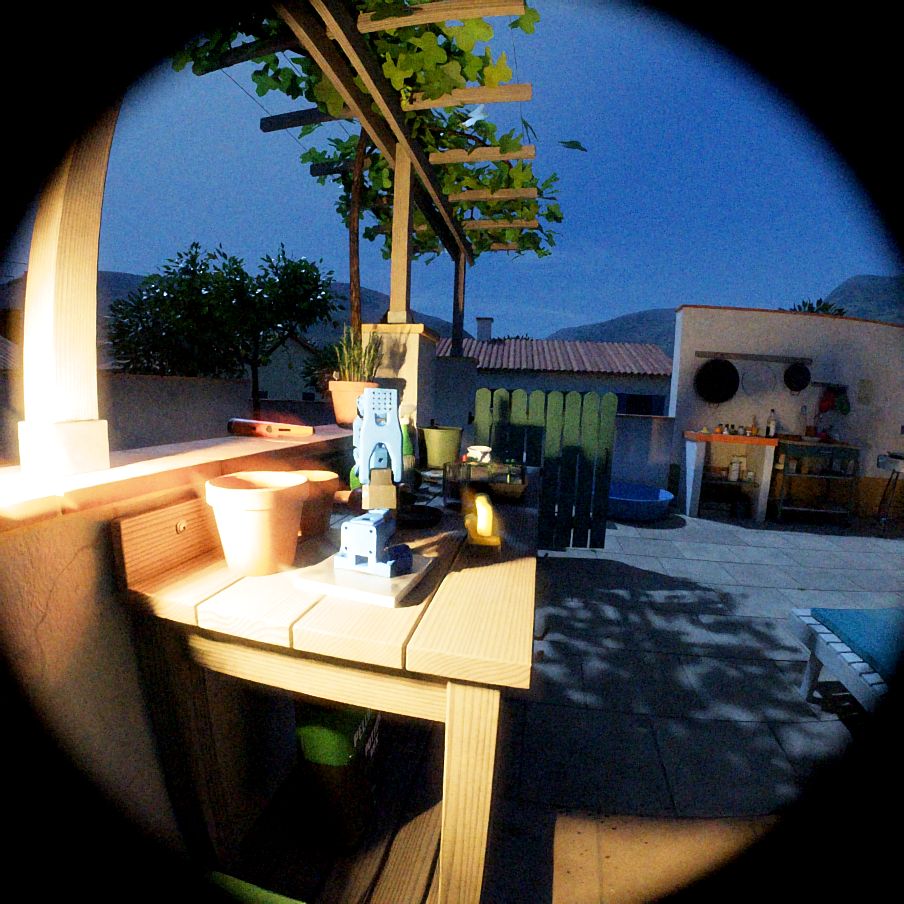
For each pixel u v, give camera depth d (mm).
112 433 3693
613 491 4779
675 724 1420
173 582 539
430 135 1715
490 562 669
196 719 578
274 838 730
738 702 1516
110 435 3673
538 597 2436
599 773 1218
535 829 1029
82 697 460
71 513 442
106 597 506
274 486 671
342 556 587
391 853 726
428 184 1939
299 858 694
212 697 707
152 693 553
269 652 518
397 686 486
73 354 502
